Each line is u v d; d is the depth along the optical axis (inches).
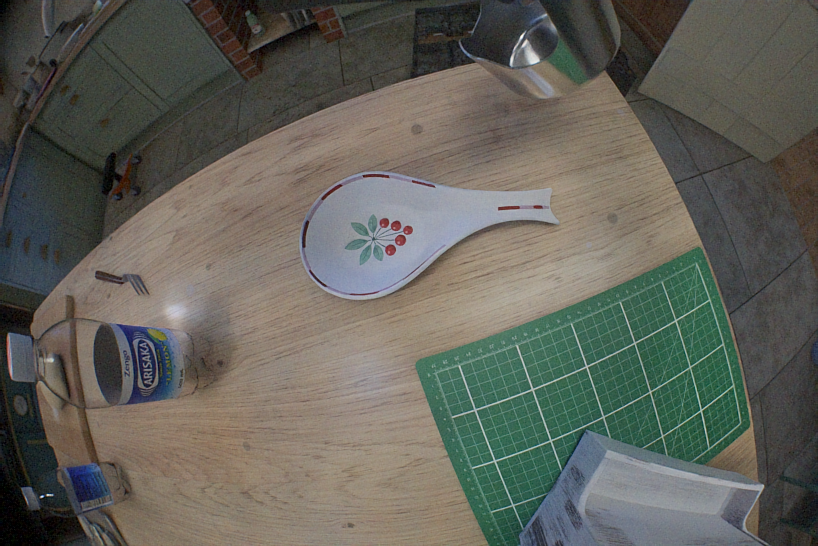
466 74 12.50
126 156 45.99
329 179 11.08
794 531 21.24
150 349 5.93
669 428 8.54
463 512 7.92
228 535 6.63
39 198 18.58
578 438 8.58
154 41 28.59
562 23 5.10
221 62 42.69
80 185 32.63
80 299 9.09
